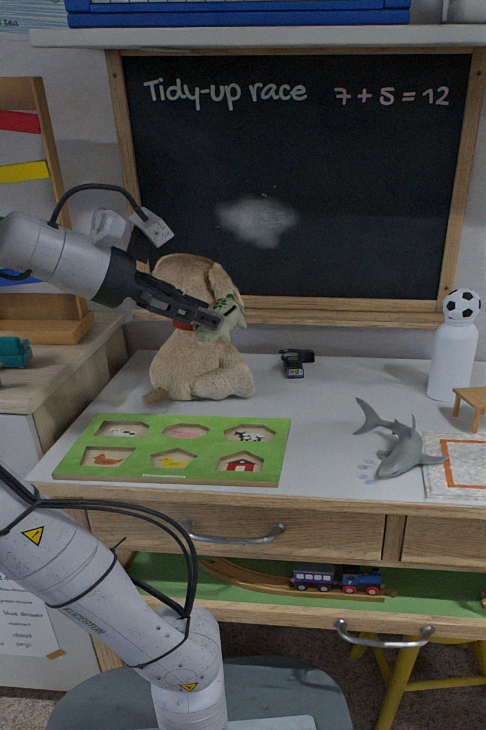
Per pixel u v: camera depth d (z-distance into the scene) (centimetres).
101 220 78.1
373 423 104.8
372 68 104.0
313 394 118.7
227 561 115.4
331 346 135.1
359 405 114.8
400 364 130.2
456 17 84.1
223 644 165.1
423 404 115.0
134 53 105.4
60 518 68.6
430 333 131.1
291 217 119.2
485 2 81.9
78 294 82.2
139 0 86.6
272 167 114.4
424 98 105.7
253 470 96.0
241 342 136.6
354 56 103.2
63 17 104.6
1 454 105.0
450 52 101.1
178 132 112.5
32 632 132.9
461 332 108.0
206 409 113.8
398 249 120.8
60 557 67.9
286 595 109.5
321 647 164.1
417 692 152.2
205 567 114.1
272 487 92.8
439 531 95.8
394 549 99.5
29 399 98.9
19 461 105.5
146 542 103.4
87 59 108.0
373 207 116.7
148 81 108.2
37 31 87.2
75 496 95.2
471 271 122.8
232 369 114.9
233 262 125.4
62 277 79.3
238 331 135.1
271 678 117.8
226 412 112.8
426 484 92.6
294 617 105.4
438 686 136.7
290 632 168.4
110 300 82.9
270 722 108.8
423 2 98.9
